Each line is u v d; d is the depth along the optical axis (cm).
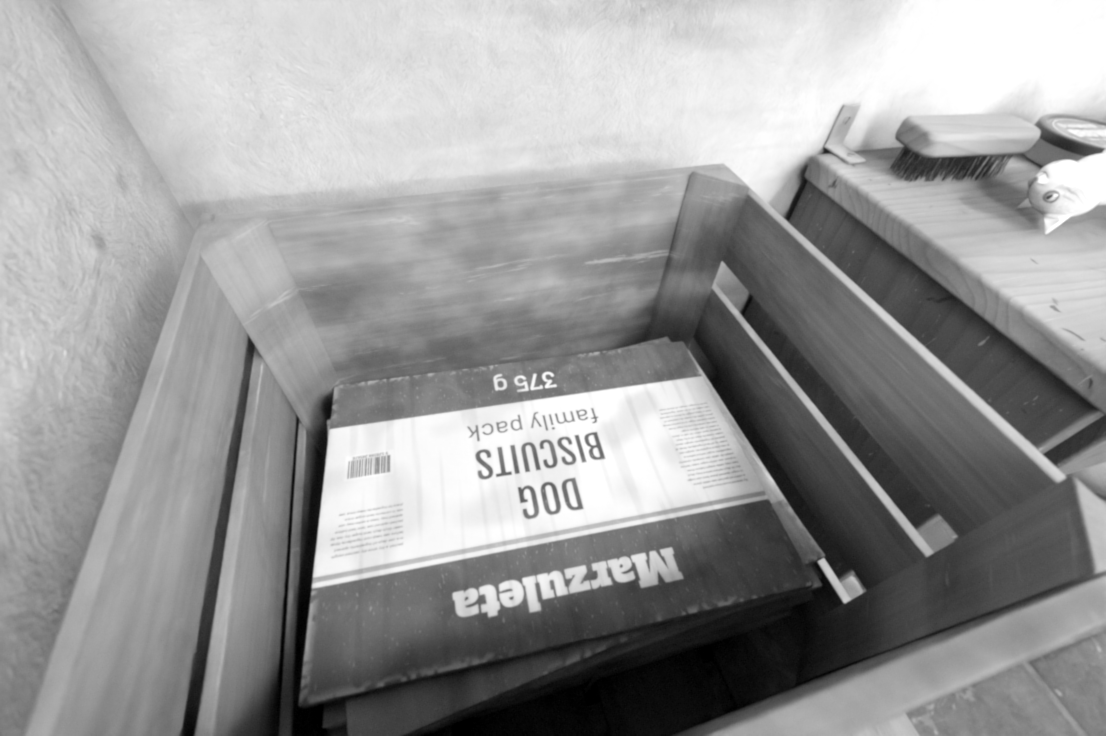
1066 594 15.7
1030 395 30.0
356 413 33.3
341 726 23.4
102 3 23.9
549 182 32.3
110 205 24.5
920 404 23.7
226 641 20.8
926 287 35.1
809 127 41.0
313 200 33.8
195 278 24.3
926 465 24.0
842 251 41.6
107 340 22.4
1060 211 33.3
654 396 35.6
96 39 24.7
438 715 22.8
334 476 30.1
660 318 43.9
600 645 25.1
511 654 24.1
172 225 30.2
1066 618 15.2
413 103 31.1
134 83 26.5
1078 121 43.1
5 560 15.7
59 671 13.0
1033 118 47.7
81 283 21.4
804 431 31.9
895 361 24.6
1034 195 34.1
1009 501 20.6
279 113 29.4
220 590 22.1
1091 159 32.5
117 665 14.6
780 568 27.6
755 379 35.9
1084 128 42.0
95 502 19.9
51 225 20.3
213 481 22.3
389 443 31.9
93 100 24.6
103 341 22.1
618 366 37.4
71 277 20.9
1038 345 28.5
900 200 37.0
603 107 34.8
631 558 27.5
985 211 36.5
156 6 24.5
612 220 35.1
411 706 23.0
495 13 28.8
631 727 31.1
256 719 22.1
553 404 34.7
